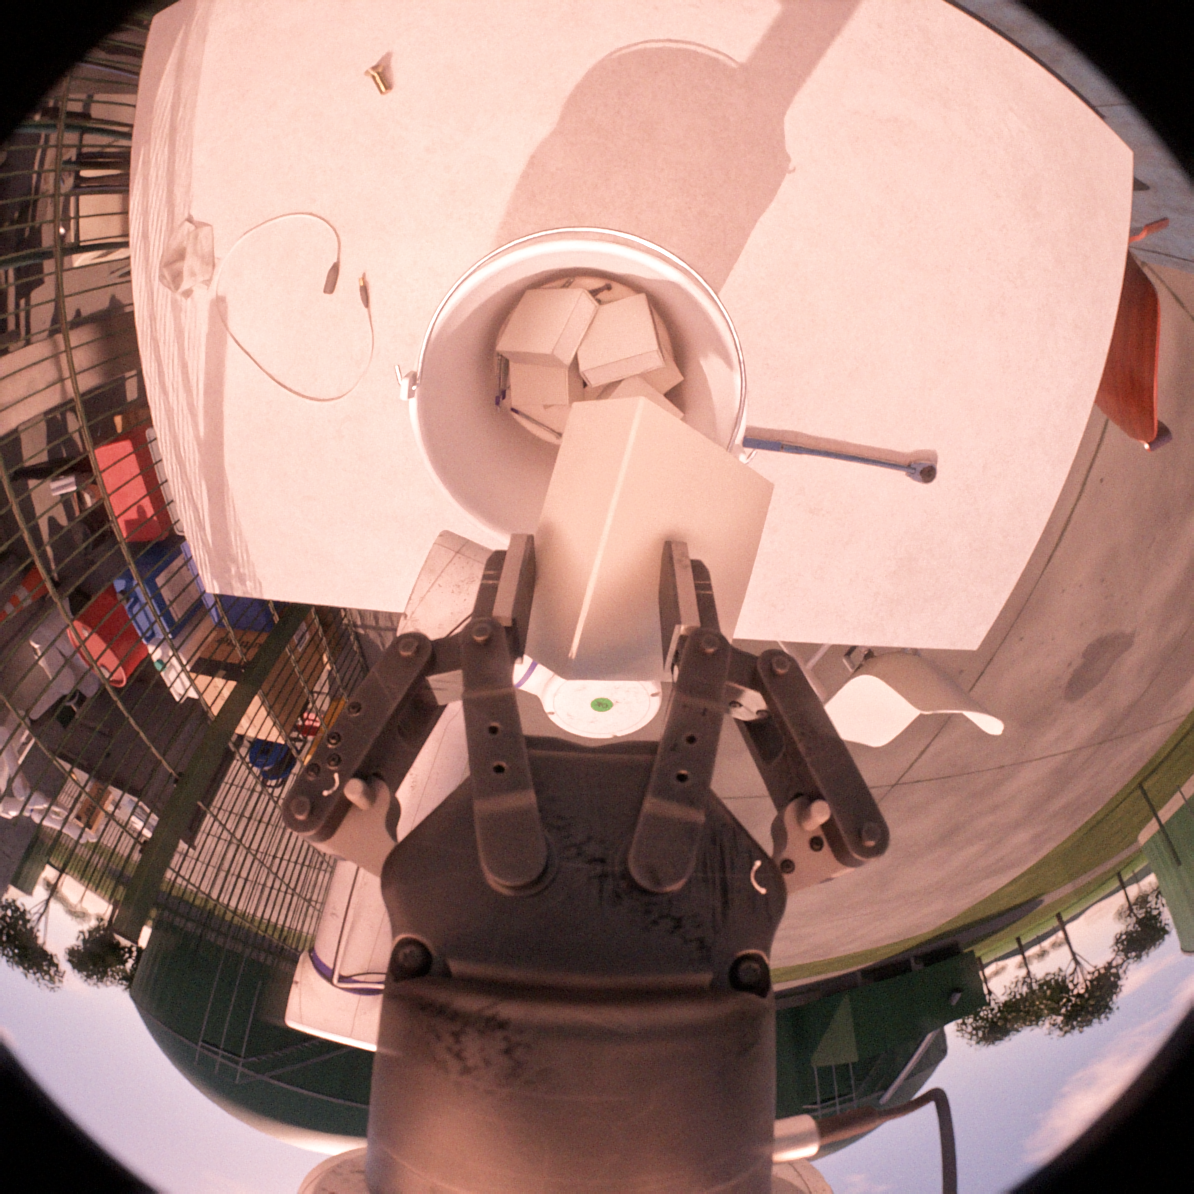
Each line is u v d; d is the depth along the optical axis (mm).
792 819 94
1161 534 1423
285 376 624
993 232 423
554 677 586
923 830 3312
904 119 347
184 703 2105
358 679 2121
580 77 374
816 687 1569
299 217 473
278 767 2221
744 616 896
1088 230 349
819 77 335
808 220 481
